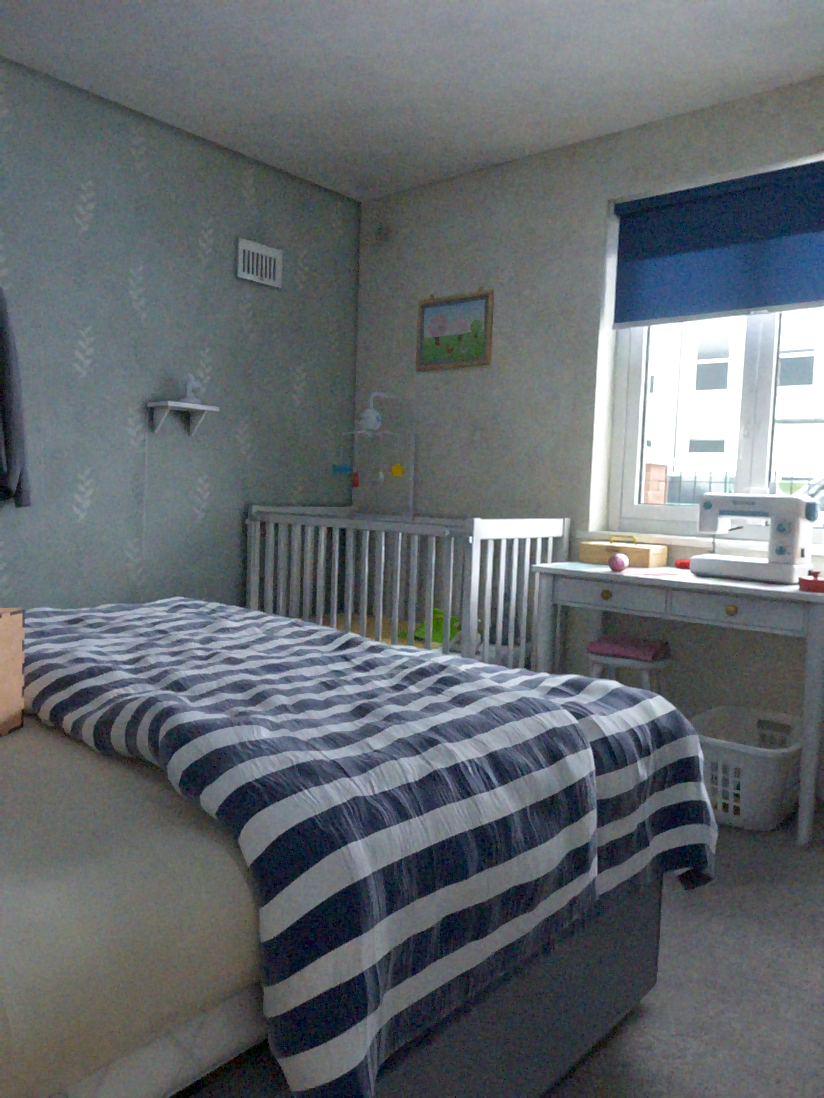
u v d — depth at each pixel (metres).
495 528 2.999
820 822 2.603
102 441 3.184
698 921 1.965
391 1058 0.964
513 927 1.069
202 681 1.408
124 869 0.854
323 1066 0.812
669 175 3.089
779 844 2.424
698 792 1.566
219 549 3.632
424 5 2.427
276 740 1.054
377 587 3.219
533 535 3.194
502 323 3.595
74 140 3.014
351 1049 0.819
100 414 3.169
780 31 2.495
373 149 3.472
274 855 0.875
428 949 0.950
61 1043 0.707
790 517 2.558
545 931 1.132
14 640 1.313
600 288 3.287
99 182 3.097
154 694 1.206
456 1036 1.130
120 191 3.162
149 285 3.283
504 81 2.859
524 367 3.530
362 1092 0.809
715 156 2.977
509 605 3.356
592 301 3.312
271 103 3.087
